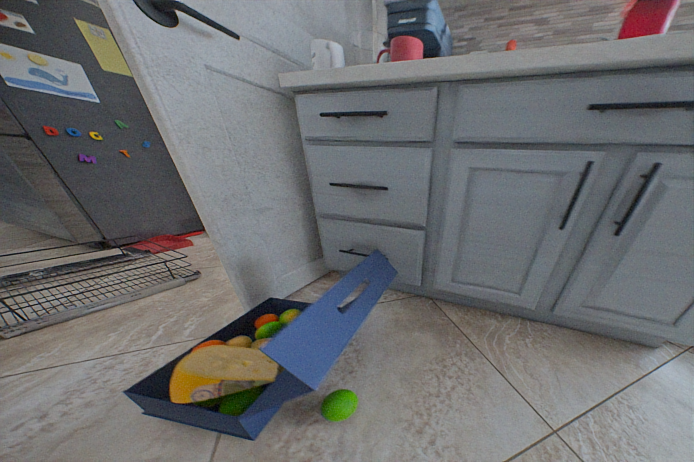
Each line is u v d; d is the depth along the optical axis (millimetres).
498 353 670
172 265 1043
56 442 416
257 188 684
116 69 1117
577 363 648
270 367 497
